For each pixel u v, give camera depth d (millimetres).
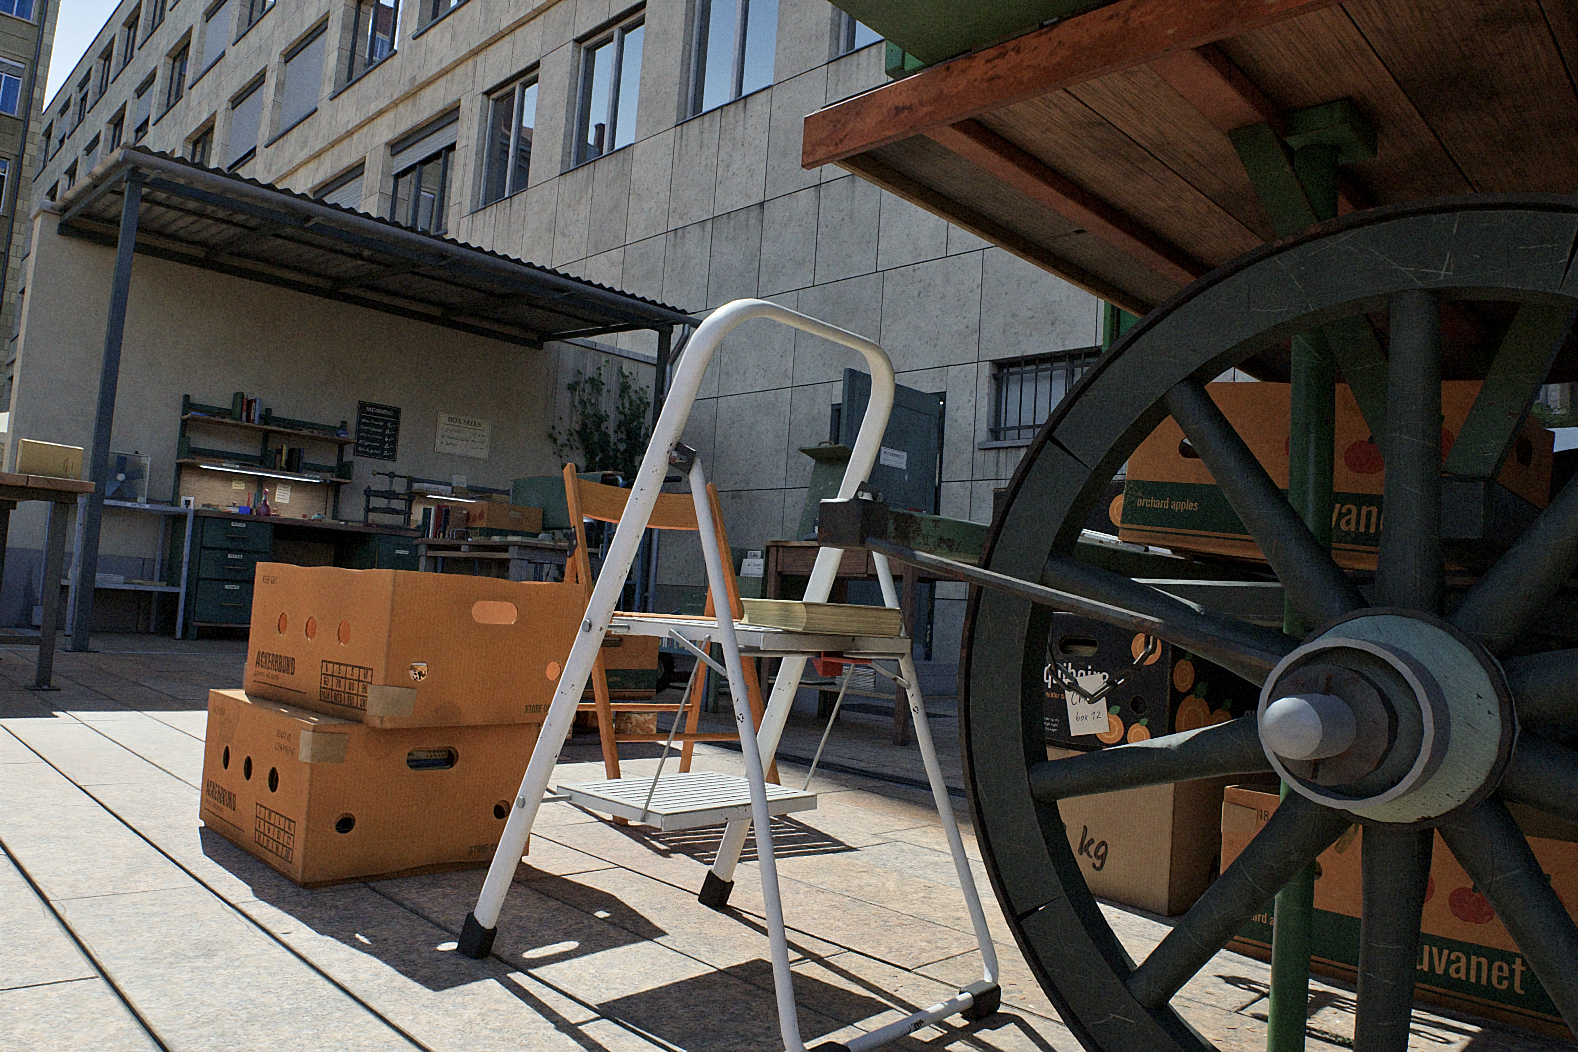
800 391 9100
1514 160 1200
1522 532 1010
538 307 8411
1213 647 871
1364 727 713
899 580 4380
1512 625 806
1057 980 1030
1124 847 1889
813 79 9375
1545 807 779
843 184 8987
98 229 7118
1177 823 1827
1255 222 1456
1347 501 1432
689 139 10546
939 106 1128
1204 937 943
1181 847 1834
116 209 6779
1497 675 784
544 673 1904
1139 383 1034
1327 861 1537
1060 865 1056
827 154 1240
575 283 7332
